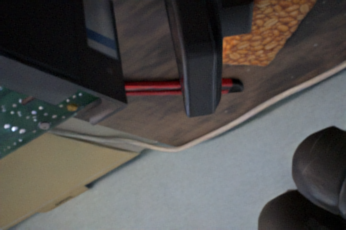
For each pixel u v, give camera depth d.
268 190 0.620
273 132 0.632
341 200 0.110
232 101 0.604
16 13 0.294
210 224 0.657
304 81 0.593
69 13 0.325
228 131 0.670
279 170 0.617
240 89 0.577
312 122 0.604
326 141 0.113
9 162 0.684
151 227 0.711
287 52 0.543
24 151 0.666
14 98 0.330
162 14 0.468
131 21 0.470
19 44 0.287
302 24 0.509
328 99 0.598
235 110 0.622
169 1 0.263
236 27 0.270
